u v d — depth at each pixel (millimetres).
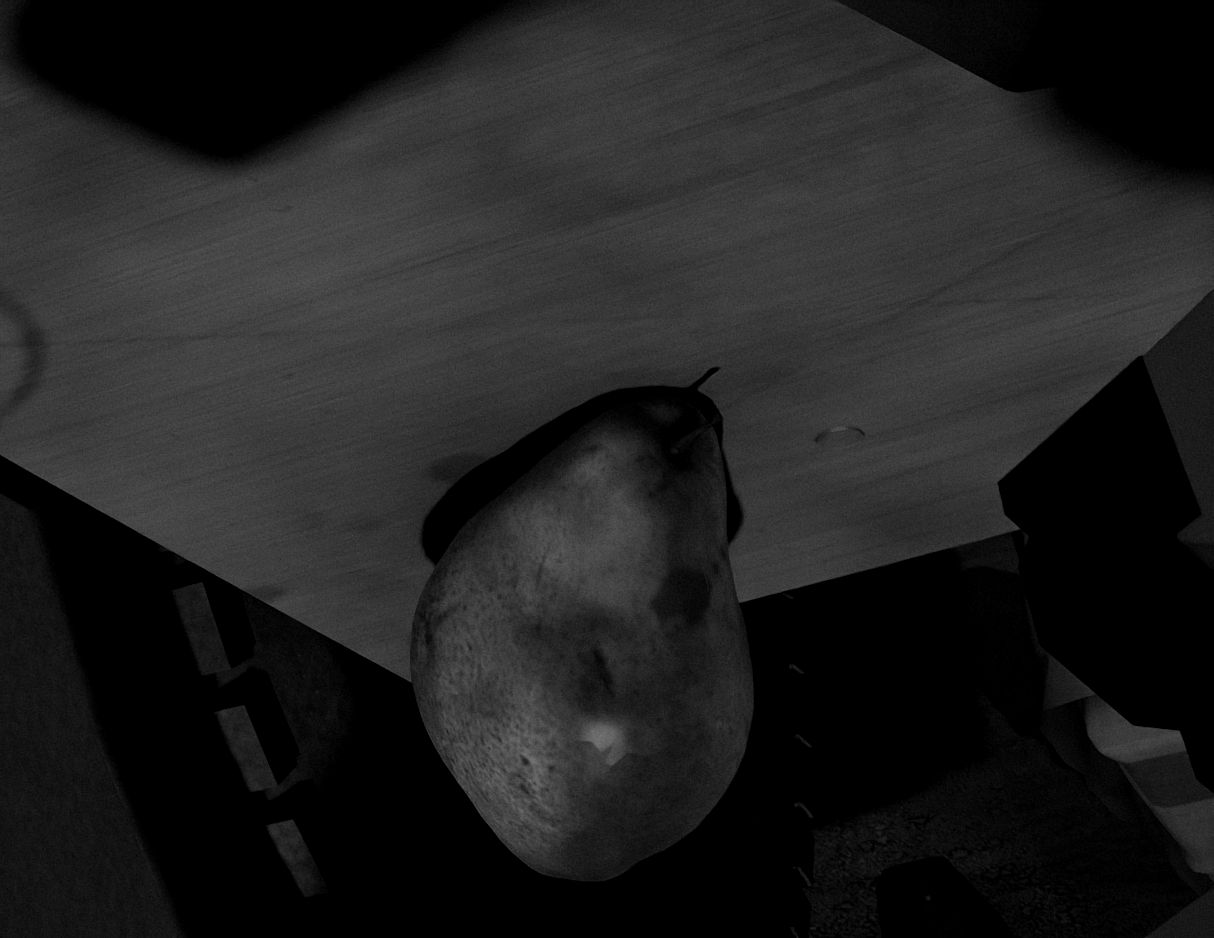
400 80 374
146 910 962
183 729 1095
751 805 1574
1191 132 406
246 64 367
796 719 1722
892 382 476
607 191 407
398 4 358
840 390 477
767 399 478
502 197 406
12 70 363
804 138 398
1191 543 111
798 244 427
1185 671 116
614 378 464
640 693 451
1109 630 115
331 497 499
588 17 364
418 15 360
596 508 454
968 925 1882
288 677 1120
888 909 1883
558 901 1293
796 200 414
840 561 551
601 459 456
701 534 457
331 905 1121
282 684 1117
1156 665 116
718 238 423
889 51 378
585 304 439
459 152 393
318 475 490
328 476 491
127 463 478
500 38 367
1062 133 403
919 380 476
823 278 438
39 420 460
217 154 387
